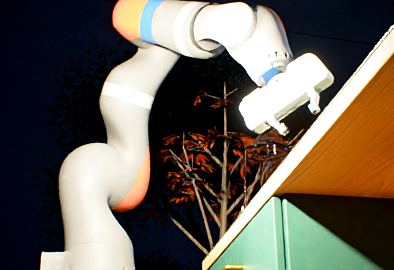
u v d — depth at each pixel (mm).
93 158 1910
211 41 1772
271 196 1428
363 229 1410
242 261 1590
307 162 1276
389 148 1227
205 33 1703
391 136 1184
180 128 2688
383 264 1390
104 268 1802
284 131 1547
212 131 2526
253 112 1598
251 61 1615
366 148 1225
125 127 1949
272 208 1408
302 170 1309
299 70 1577
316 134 1202
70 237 1867
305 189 1396
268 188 1438
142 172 1981
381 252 1399
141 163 1977
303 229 1386
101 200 1883
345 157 1259
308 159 1264
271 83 1588
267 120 1592
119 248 1849
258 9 1656
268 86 1595
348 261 1378
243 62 1657
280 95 1575
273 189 1407
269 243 1412
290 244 1369
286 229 1381
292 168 1307
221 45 1813
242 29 1621
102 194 1892
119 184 1929
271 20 1651
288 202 1401
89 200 1868
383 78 1010
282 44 1626
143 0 1891
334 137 1184
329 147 1219
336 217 1409
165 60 1989
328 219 1404
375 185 1382
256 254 1491
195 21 1753
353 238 1399
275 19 1662
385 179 1355
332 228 1398
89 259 1813
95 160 1908
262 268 1445
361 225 1413
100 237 1840
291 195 1408
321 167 1298
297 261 1358
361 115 1113
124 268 1834
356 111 1100
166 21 1840
